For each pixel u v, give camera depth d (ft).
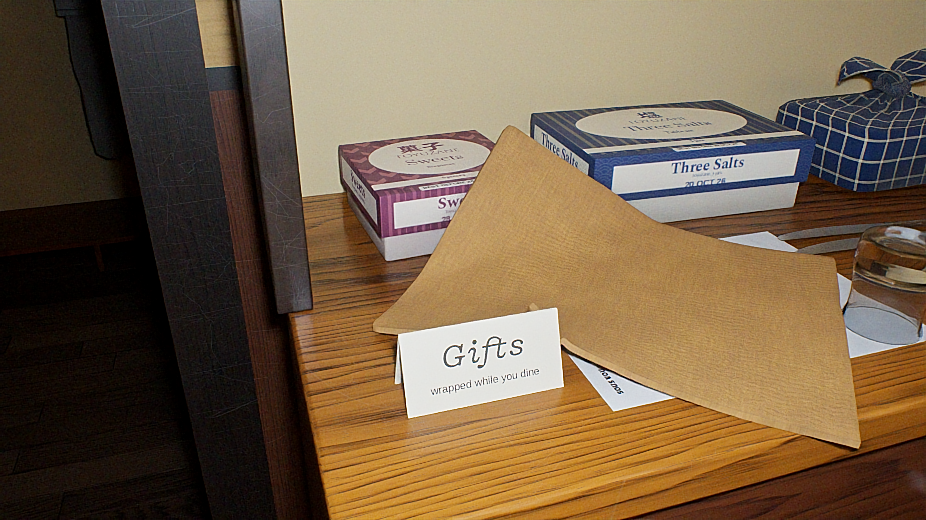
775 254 1.746
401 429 1.186
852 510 1.453
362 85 2.035
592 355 1.276
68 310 7.073
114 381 6.022
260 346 2.352
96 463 5.133
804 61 2.482
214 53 1.914
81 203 8.586
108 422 5.542
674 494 1.140
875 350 1.398
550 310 1.269
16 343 6.535
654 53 2.284
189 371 2.306
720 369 1.312
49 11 7.704
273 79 1.296
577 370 1.338
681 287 1.600
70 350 6.438
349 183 1.936
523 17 2.096
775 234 1.896
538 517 1.060
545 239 1.735
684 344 1.384
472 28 2.063
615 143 1.910
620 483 1.087
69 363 6.254
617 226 1.804
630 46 2.246
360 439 1.163
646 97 2.346
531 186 1.761
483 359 1.240
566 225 1.766
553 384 1.286
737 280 1.630
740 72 2.419
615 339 1.368
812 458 1.219
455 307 1.506
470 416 1.217
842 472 1.377
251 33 1.250
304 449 2.417
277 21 1.254
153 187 2.015
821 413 1.203
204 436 2.433
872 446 1.263
